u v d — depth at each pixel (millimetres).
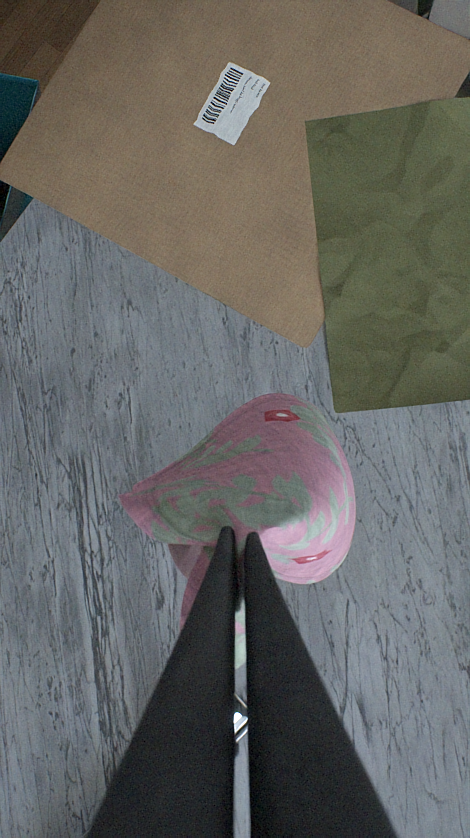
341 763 60
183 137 524
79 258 531
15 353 531
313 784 58
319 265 501
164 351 515
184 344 514
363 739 473
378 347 494
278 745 63
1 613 514
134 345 519
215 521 136
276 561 207
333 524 172
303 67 516
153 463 509
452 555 476
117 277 525
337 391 495
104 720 497
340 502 180
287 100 515
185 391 510
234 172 516
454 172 497
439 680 470
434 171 497
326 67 513
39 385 526
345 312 497
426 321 491
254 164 514
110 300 524
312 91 513
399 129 502
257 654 81
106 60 541
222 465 177
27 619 511
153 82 530
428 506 481
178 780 58
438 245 495
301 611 486
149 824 54
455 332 488
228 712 72
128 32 540
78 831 493
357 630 480
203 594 97
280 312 502
